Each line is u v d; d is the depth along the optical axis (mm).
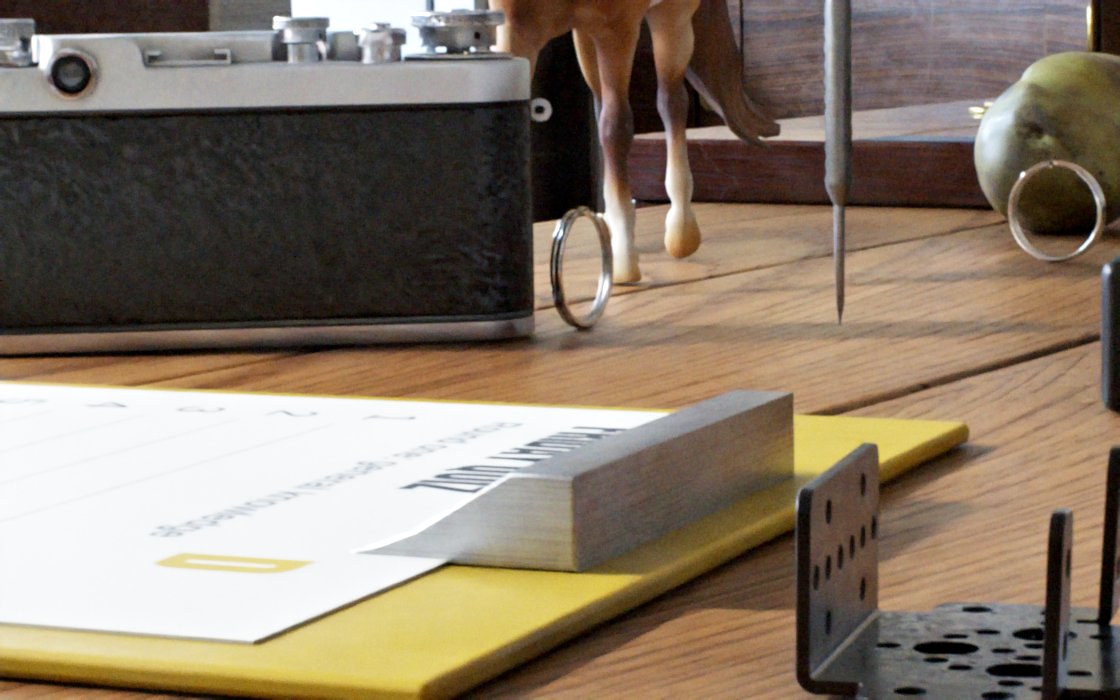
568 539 429
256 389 660
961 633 394
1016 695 360
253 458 532
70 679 384
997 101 1020
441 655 379
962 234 1015
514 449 537
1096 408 612
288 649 384
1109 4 3385
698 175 1178
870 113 1363
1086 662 376
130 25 2501
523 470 432
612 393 644
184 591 417
